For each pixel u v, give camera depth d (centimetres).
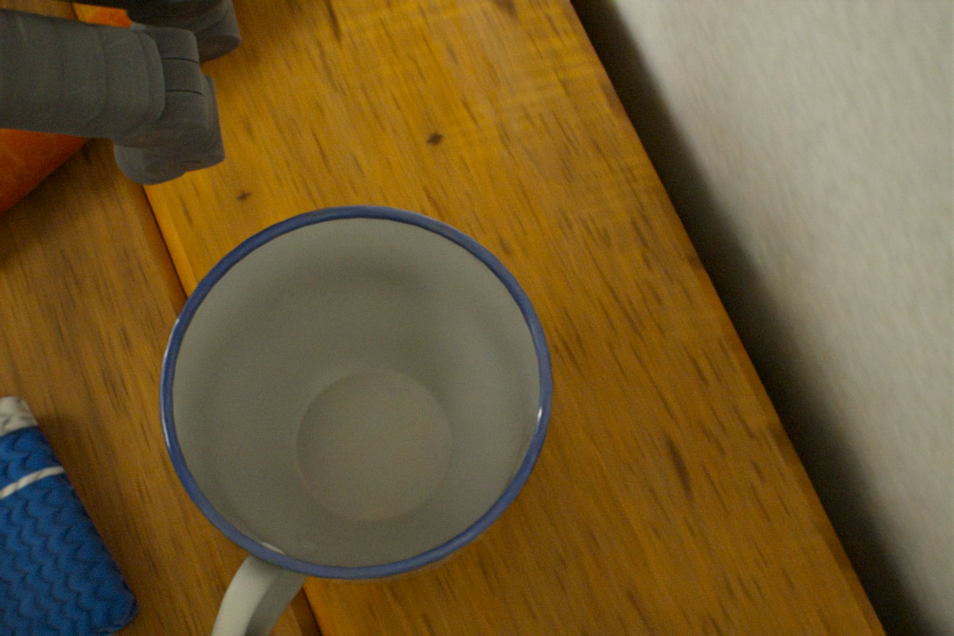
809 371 49.9
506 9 52.0
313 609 47.0
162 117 35.7
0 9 32.9
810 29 39.2
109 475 47.9
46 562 45.4
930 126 35.0
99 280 49.7
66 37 33.7
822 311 46.6
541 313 49.1
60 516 45.9
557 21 51.9
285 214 50.2
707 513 47.2
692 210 55.3
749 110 45.8
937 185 35.8
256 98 51.3
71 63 33.6
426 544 45.2
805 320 48.4
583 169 50.4
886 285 41.1
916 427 43.0
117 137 35.9
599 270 49.4
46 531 45.7
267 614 44.0
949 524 43.4
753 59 43.9
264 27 52.0
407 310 47.0
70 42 33.8
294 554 44.4
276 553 41.1
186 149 38.4
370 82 51.4
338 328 47.3
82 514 46.3
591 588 46.6
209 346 44.5
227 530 41.3
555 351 48.7
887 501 47.6
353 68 51.5
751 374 48.6
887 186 38.5
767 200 47.4
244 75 51.6
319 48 51.8
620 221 49.9
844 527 52.8
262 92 51.4
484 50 51.6
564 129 50.8
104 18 49.6
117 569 46.0
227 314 44.7
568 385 48.4
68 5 52.8
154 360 48.9
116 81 34.5
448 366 47.2
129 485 47.8
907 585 48.9
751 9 42.5
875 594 52.4
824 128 40.9
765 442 47.8
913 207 37.6
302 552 44.8
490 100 51.1
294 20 52.1
